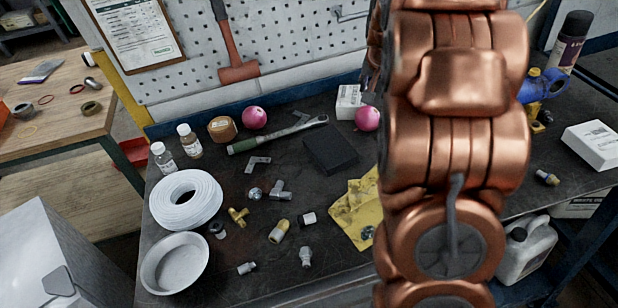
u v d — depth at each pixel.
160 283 0.765
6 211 1.959
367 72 0.755
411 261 0.286
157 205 0.867
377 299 0.365
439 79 0.254
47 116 1.402
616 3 1.197
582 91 1.018
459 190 0.261
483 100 0.250
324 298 0.849
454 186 0.260
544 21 1.272
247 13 0.967
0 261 0.941
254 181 0.952
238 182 0.958
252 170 0.982
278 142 1.046
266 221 0.857
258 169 0.981
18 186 2.091
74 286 0.857
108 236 1.739
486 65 0.250
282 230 0.805
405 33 0.266
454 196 0.260
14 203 1.995
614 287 1.279
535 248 1.208
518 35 0.259
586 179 0.814
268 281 0.749
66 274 0.872
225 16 0.901
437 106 0.256
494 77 0.251
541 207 0.780
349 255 0.765
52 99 1.489
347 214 0.837
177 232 0.821
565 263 1.232
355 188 0.872
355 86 1.101
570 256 1.199
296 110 1.140
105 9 0.841
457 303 0.294
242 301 0.727
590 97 0.997
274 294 0.732
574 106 0.981
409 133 0.262
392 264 0.309
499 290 1.344
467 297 0.293
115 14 0.853
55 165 2.179
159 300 0.753
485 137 0.257
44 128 1.345
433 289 0.292
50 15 3.843
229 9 0.948
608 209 1.002
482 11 0.282
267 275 0.759
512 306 1.349
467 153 0.259
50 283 0.860
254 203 0.900
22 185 2.092
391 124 0.267
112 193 1.941
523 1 1.194
